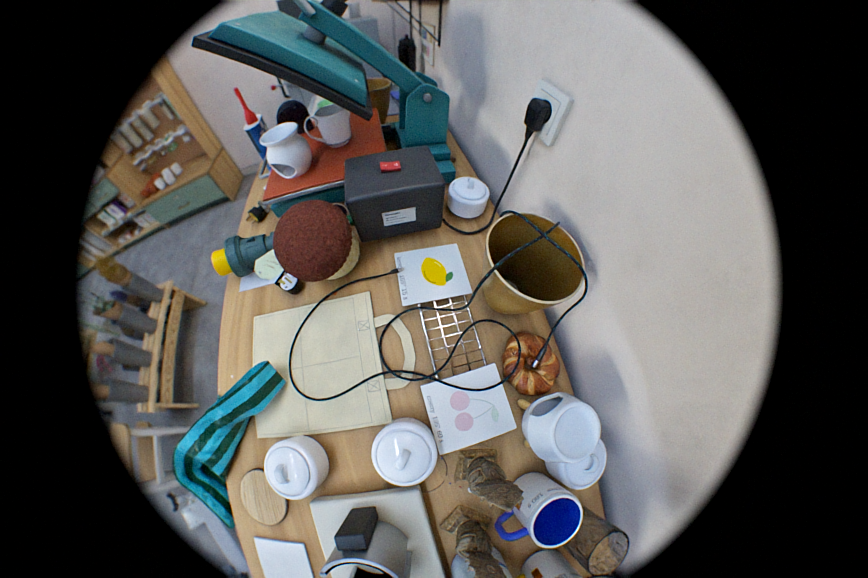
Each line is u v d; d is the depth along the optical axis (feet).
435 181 1.117
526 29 0.745
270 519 0.750
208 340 3.638
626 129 0.556
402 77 1.169
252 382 0.915
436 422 1.012
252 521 0.742
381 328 1.282
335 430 1.016
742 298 0.314
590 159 0.768
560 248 0.869
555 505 0.784
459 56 1.509
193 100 3.227
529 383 1.061
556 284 1.069
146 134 2.999
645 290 0.662
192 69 2.596
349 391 1.108
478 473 0.789
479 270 1.456
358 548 0.538
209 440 0.787
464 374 1.119
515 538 0.612
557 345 1.321
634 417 0.732
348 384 1.124
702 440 0.401
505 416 1.021
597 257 0.884
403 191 1.097
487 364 1.204
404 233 1.416
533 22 0.682
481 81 1.357
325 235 0.984
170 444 2.592
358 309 1.305
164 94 2.477
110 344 1.694
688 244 0.466
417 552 0.690
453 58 1.626
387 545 0.600
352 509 0.765
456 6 1.184
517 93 1.052
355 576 0.568
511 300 0.912
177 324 3.055
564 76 0.704
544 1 0.553
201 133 3.779
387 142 2.091
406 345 1.228
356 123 1.712
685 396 0.498
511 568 0.694
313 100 2.754
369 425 1.037
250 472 0.856
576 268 0.934
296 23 0.874
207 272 4.331
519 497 0.575
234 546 1.617
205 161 4.398
